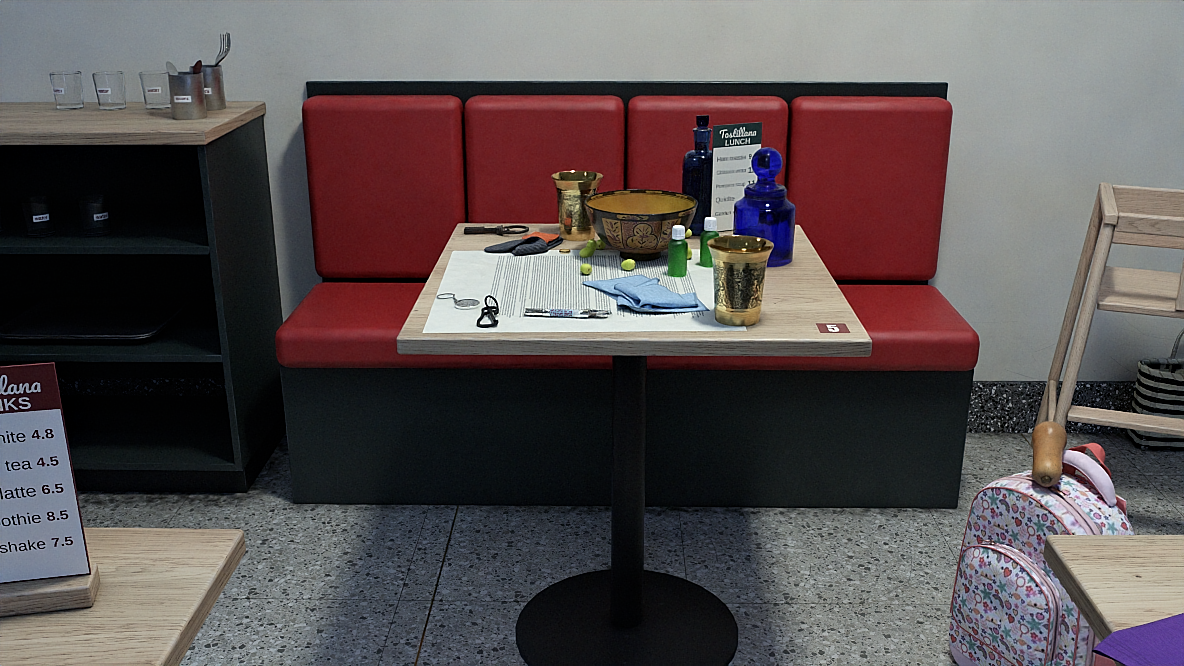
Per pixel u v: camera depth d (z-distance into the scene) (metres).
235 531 1.136
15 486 0.974
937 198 2.820
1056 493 1.907
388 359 2.581
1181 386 2.950
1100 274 2.458
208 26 2.820
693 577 2.445
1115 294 2.544
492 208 2.845
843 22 2.794
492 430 2.680
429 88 2.845
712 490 2.725
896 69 2.830
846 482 2.712
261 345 2.890
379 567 2.483
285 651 2.191
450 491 2.737
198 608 1.015
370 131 2.784
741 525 2.659
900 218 2.837
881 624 2.277
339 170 2.818
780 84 2.828
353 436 2.692
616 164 2.806
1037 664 1.911
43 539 0.996
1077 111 2.857
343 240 2.880
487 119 2.770
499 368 2.597
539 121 2.769
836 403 2.643
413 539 2.598
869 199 2.822
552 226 2.306
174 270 3.022
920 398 2.636
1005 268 3.001
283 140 2.915
